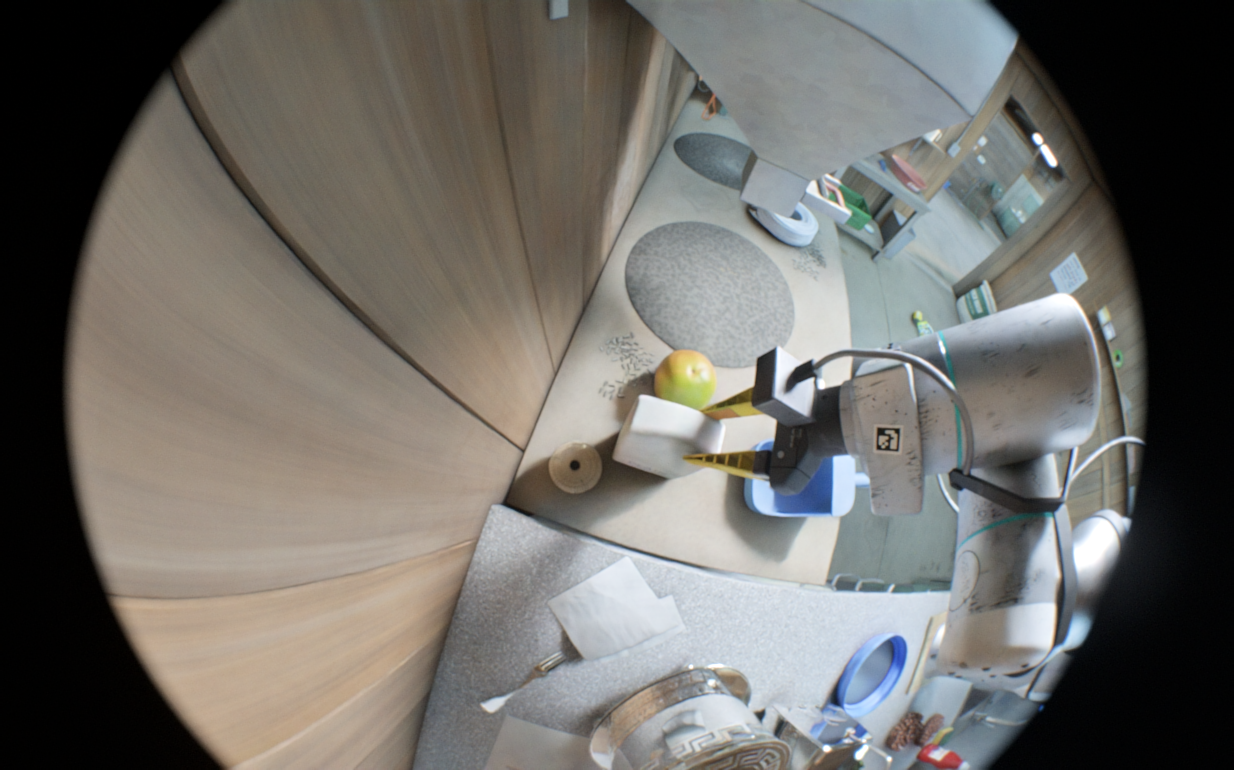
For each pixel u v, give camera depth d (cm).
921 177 135.8
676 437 32.5
